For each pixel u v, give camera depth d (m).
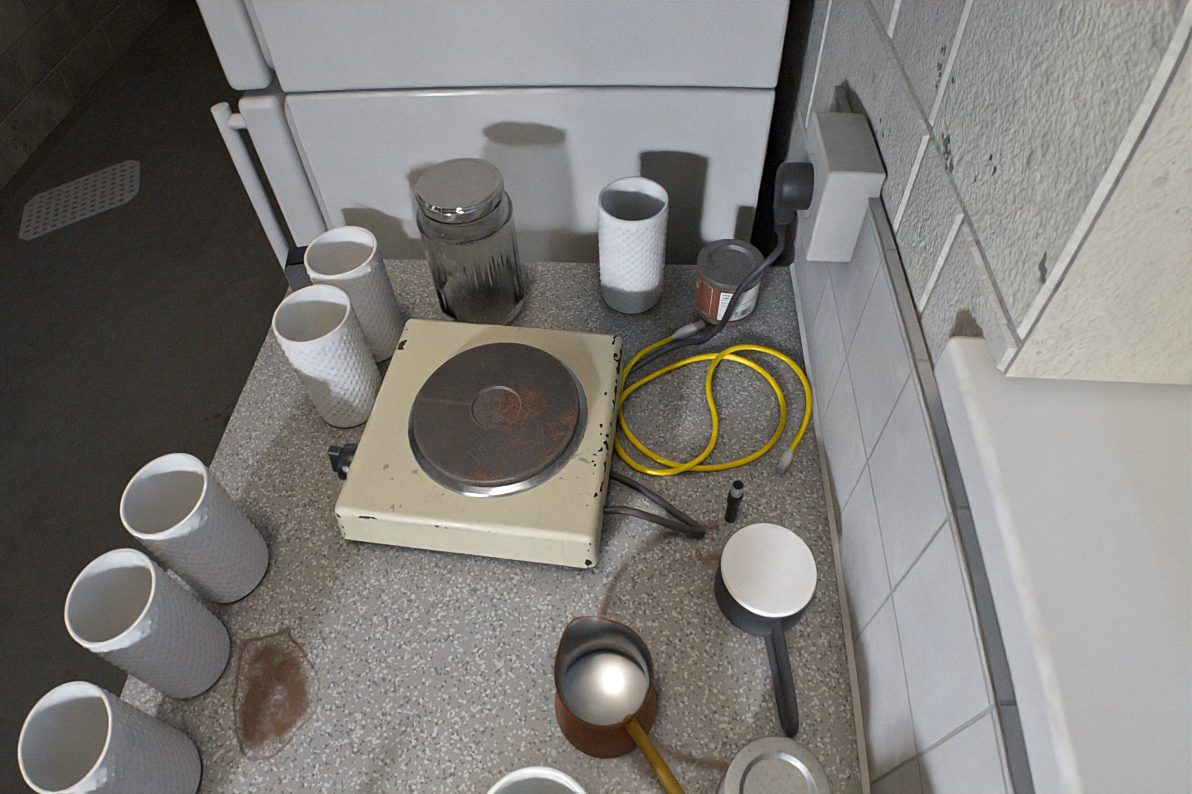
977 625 0.329
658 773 0.414
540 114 0.728
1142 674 0.249
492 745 0.498
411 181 0.804
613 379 0.615
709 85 0.690
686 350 0.714
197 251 2.265
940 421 0.394
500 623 0.552
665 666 0.528
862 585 0.509
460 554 0.589
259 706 0.517
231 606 0.566
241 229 2.321
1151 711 0.241
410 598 0.567
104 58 3.115
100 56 3.086
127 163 2.616
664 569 0.574
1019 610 0.275
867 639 0.492
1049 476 0.304
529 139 0.752
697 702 0.512
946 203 0.404
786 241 0.870
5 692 1.403
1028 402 0.328
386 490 0.555
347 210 0.842
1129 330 0.306
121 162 2.632
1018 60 0.314
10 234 2.404
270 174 0.805
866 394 0.516
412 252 0.889
